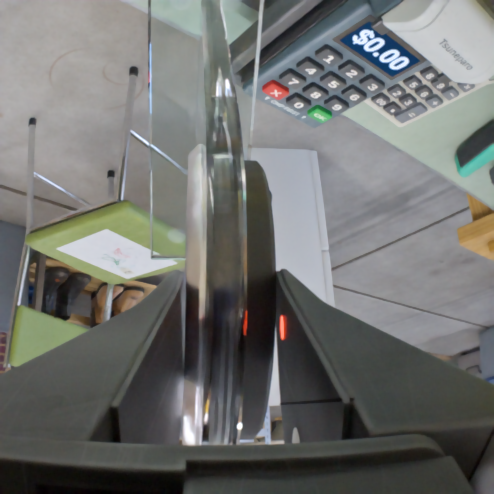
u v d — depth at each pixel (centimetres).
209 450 5.7
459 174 62.3
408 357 7.9
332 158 207.2
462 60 32.1
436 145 62.8
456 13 29.5
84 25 148.0
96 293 300.3
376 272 309.3
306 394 9.3
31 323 153.5
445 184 224.6
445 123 59.0
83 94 173.6
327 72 39.5
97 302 298.8
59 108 179.3
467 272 316.5
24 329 150.9
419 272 312.3
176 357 11.7
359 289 333.0
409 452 5.5
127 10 143.9
